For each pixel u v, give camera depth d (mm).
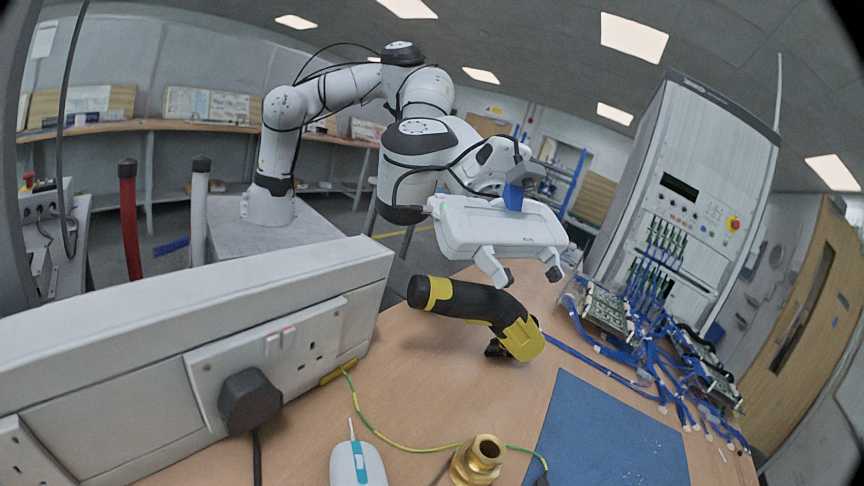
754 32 490
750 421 925
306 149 3279
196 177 516
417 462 241
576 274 902
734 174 631
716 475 225
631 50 1681
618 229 951
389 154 384
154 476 125
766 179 539
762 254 1973
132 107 1361
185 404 147
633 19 1261
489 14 2195
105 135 1304
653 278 882
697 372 458
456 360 404
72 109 878
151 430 123
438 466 242
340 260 249
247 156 2620
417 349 403
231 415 154
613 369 486
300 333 217
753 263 2146
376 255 282
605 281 1008
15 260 55
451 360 401
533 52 2740
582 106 3901
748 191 604
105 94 1109
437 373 369
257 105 2405
